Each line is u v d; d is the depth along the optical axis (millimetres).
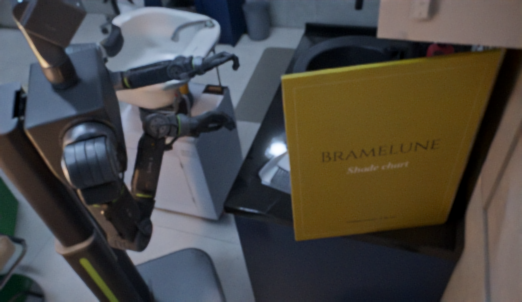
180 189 2157
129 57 1987
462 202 1123
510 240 725
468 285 937
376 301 1375
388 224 1100
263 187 1265
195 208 2246
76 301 2054
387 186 990
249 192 1257
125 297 1436
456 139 897
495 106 951
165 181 2147
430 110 834
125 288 1421
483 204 917
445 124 864
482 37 670
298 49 1762
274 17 3613
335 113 822
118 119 1067
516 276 666
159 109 1942
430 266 1149
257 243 1347
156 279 1815
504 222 777
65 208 1112
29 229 2390
